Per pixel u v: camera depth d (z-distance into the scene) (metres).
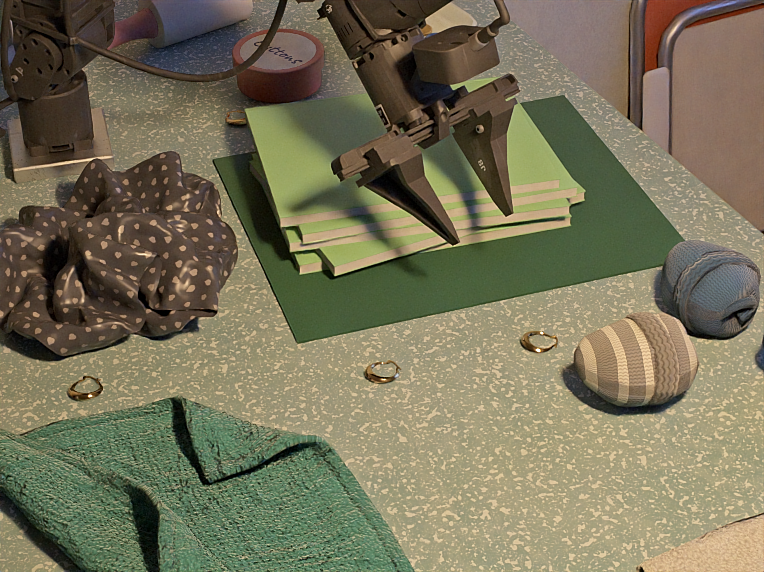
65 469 1.100
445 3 1.173
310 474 1.108
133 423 1.152
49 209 1.302
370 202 1.292
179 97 1.520
